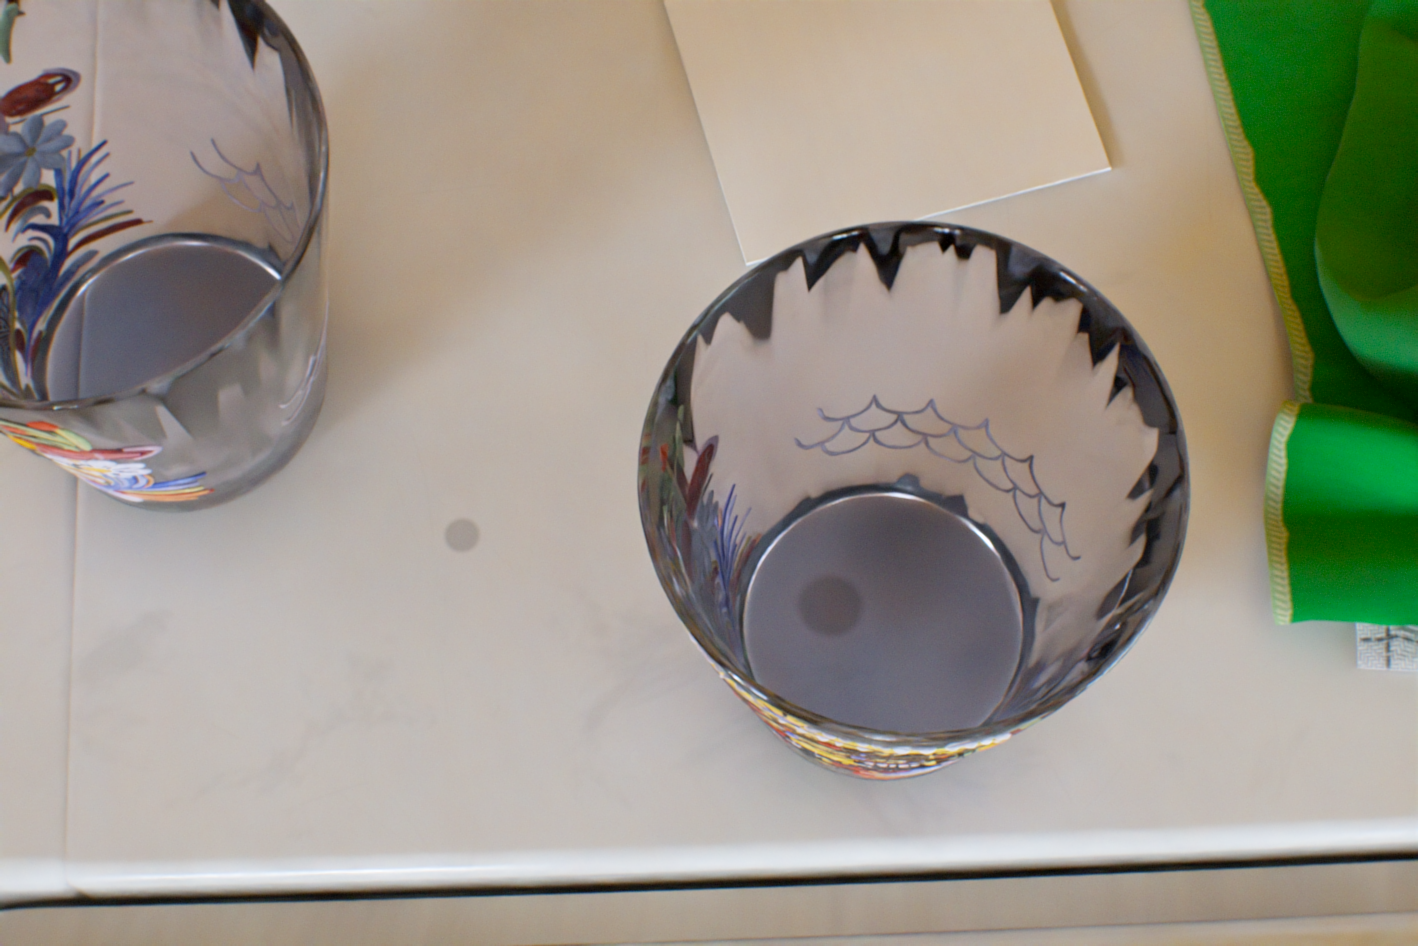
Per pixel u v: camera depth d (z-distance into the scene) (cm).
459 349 56.1
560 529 55.0
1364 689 54.0
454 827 53.1
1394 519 54.5
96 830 53.0
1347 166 56.4
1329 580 53.5
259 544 54.8
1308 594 53.5
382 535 54.9
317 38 58.3
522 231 57.0
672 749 53.6
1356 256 55.7
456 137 57.6
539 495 55.2
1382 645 54.2
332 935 54.0
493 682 54.0
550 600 54.5
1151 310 56.5
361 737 53.6
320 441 55.5
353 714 53.8
